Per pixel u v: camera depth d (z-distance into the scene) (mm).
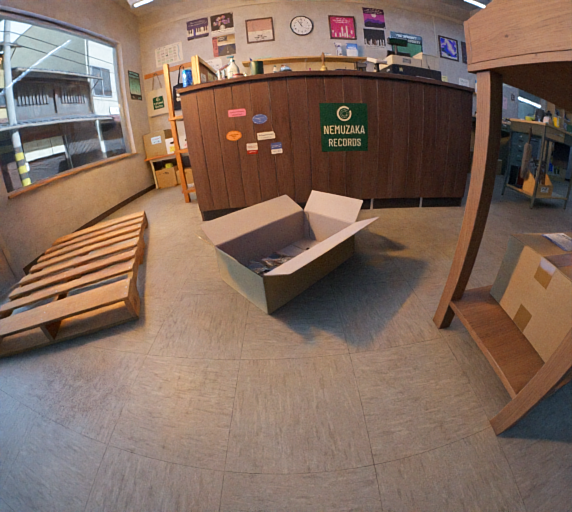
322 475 331
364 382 513
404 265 939
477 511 172
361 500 272
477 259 900
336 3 2114
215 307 821
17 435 290
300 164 1425
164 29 2260
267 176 1464
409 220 1353
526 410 235
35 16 734
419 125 1267
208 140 1356
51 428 353
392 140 1328
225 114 1283
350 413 446
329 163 1417
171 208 2039
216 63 2560
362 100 1224
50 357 573
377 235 1209
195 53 2476
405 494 260
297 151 1388
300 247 1152
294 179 1474
